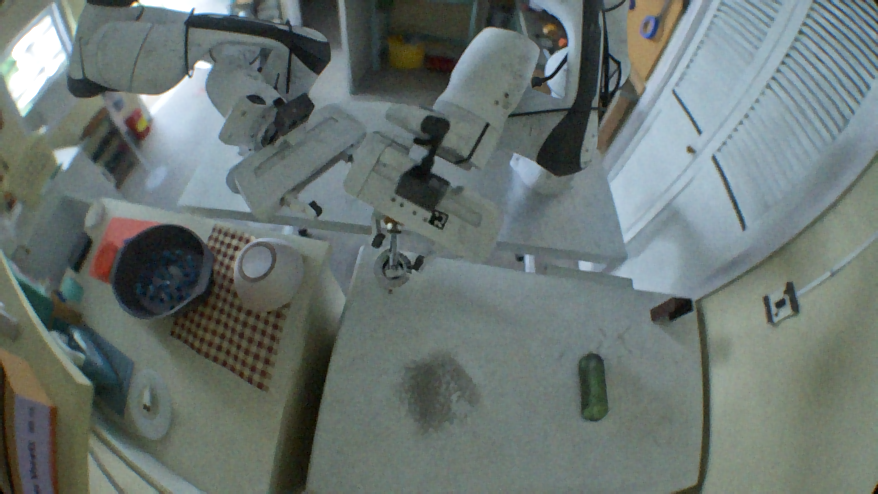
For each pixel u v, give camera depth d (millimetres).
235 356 472
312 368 611
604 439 491
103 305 455
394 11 2342
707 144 704
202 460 359
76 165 727
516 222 701
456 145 308
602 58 297
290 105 296
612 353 585
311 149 369
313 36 376
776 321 379
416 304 613
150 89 260
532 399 533
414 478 446
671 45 796
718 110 637
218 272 549
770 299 409
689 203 809
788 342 329
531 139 354
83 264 490
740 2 391
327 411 493
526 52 293
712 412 506
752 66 440
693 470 430
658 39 867
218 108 343
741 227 560
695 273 738
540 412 521
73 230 736
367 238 1643
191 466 346
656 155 1018
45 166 548
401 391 527
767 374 367
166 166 1814
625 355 584
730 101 570
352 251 1598
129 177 1740
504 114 324
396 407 511
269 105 326
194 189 679
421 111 274
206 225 601
